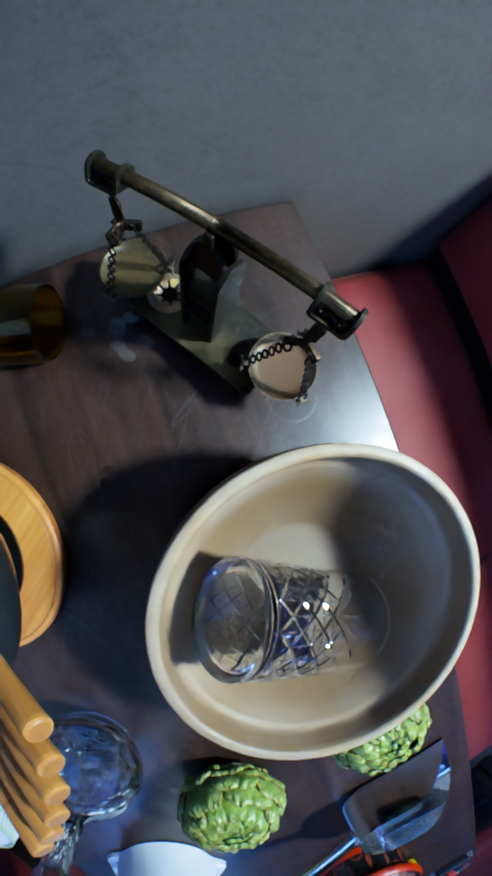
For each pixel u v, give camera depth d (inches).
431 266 30.41
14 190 8.95
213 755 12.88
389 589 12.99
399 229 22.86
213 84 7.90
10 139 6.98
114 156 9.59
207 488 14.03
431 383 28.40
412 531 12.11
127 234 14.36
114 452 13.60
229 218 15.18
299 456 9.48
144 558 13.41
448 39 6.68
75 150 8.61
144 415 13.90
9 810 3.72
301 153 12.49
